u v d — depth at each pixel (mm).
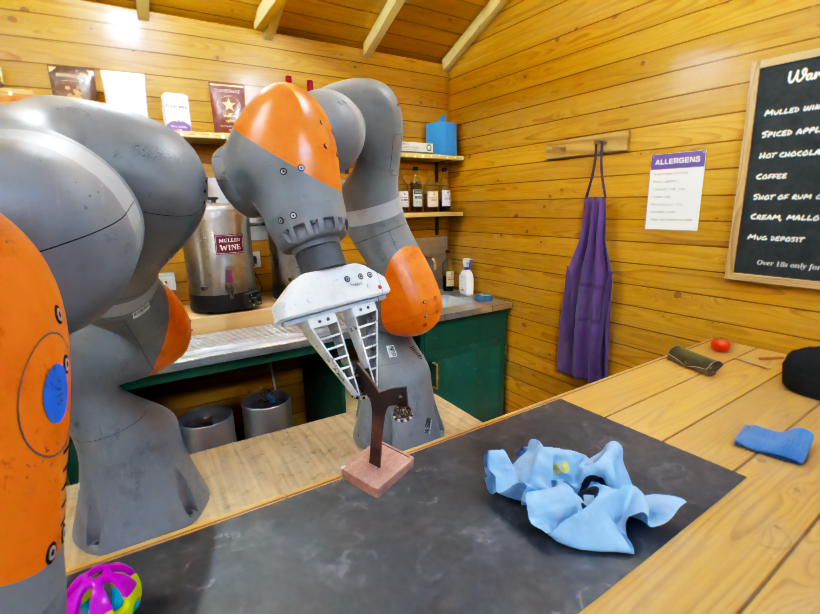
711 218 1635
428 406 1082
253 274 2076
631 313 1964
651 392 1191
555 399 1163
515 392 2666
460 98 2708
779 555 622
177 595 580
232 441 1974
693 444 927
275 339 1891
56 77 1682
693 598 560
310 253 538
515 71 2318
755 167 1479
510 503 756
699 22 1568
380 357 1062
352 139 696
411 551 654
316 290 531
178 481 826
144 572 618
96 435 729
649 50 1732
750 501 741
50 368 165
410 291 951
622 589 578
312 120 525
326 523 716
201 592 585
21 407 148
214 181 2160
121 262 299
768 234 1476
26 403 150
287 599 574
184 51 1991
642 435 967
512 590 581
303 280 524
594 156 1937
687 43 1612
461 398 2528
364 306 575
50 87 1760
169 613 552
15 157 249
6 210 240
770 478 802
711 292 1672
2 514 143
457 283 2995
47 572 165
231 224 1916
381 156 887
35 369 156
